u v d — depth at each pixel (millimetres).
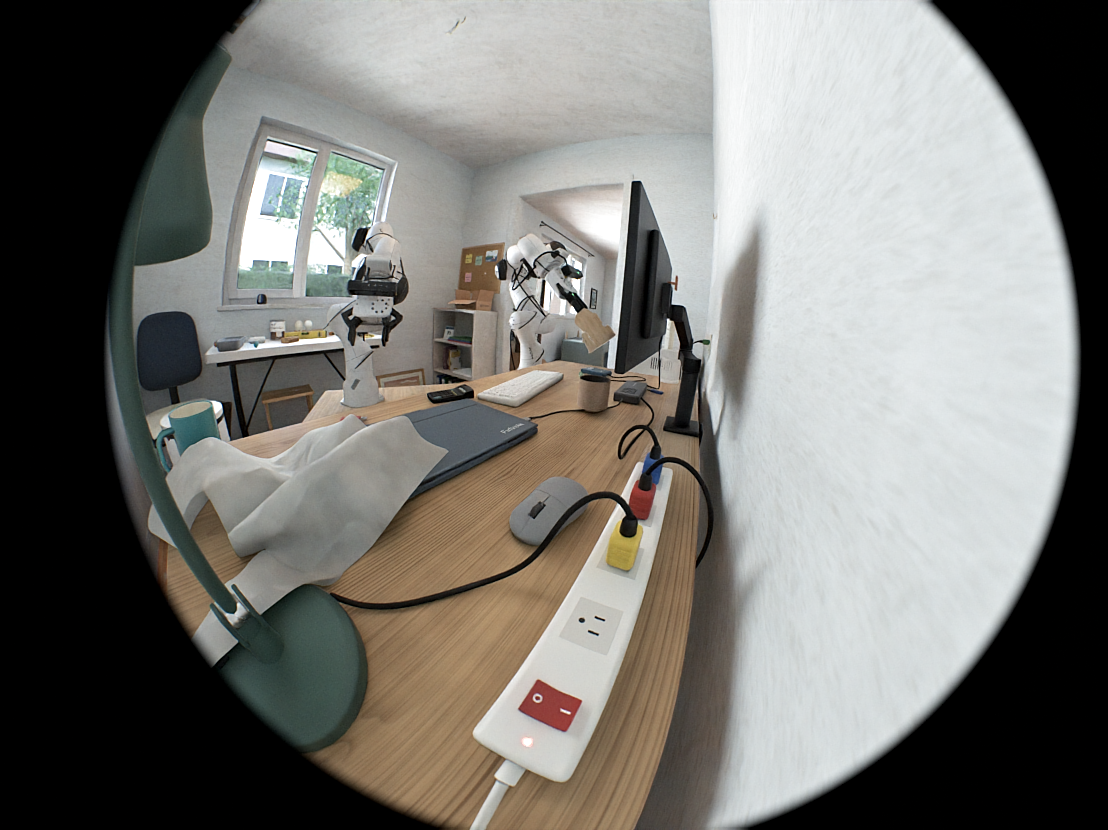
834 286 131
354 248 755
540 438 485
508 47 829
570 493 278
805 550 105
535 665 93
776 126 207
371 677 59
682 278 1712
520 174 2087
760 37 159
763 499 201
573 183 1902
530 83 1147
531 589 178
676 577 200
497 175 2183
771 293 285
